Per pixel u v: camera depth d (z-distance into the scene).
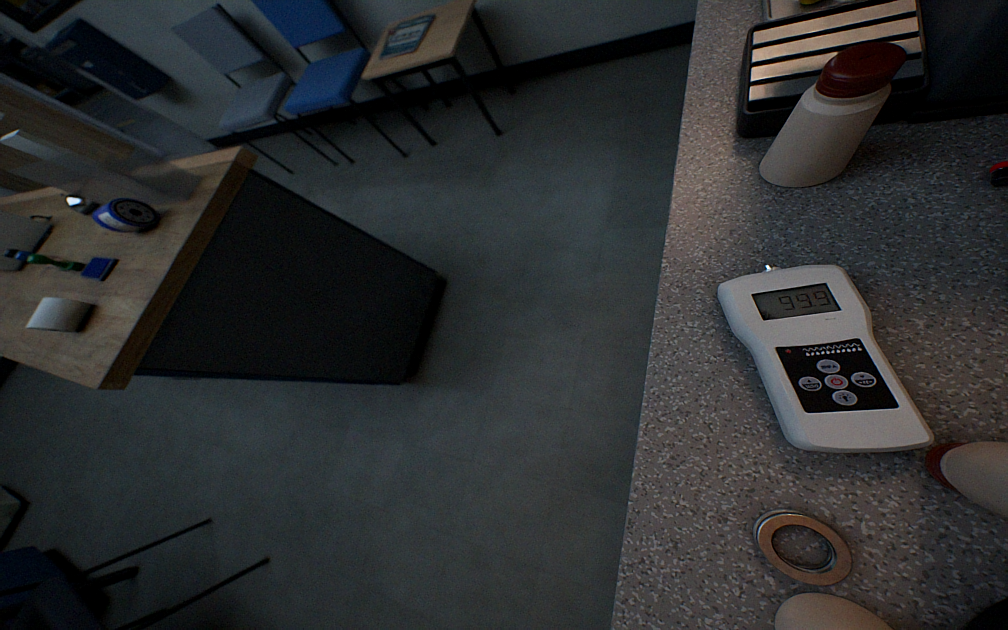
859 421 0.206
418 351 1.440
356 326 1.126
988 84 0.242
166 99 2.512
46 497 2.062
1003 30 0.210
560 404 1.185
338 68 1.698
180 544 1.561
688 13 1.451
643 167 1.413
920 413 0.220
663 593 0.232
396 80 1.884
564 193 1.509
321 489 1.402
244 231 0.805
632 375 1.136
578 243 1.392
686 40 1.557
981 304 0.228
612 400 1.130
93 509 1.867
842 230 0.273
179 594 1.463
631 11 1.475
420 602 1.115
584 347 1.228
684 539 0.239
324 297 1.010
